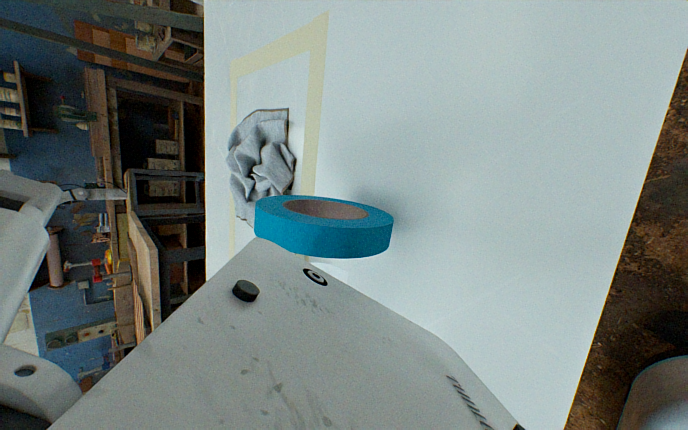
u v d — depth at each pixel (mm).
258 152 435
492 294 204
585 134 159
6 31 2318
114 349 1382
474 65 202
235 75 523
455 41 211
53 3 1467
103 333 2923
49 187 73
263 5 426
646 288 611
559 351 176
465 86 208
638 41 142
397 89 253
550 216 174
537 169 178
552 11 167
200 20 1498
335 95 317
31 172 2582
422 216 243
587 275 163
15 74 2279
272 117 427
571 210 166
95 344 3213
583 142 160
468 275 216
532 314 185
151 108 3116
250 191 471
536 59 174
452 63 214
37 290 2777
